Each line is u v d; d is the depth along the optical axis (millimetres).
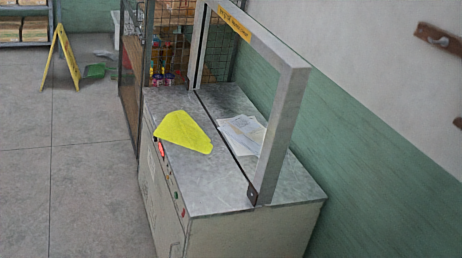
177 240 1604
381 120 1298
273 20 1943
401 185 1229
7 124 3021
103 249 2089
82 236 2154
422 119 1147
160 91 2157
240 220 1476
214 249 1528
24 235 2136
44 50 4252
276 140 1304
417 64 1157
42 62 3994
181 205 1531
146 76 2275
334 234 1553
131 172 2632
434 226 1123
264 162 1365
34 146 2808
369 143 1353
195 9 2140
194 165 1629
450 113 1063
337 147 1516
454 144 1055
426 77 1129
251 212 1468
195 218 1397
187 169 1605
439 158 1099
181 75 2648
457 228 1056
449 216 1077
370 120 1345
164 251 1841
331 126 1546
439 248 1110
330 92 1544
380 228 1320
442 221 1098
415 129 1172
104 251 2078
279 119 1261
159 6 2407
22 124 3034
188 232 1454
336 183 1530
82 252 2065
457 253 1059
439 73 1090
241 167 1665
